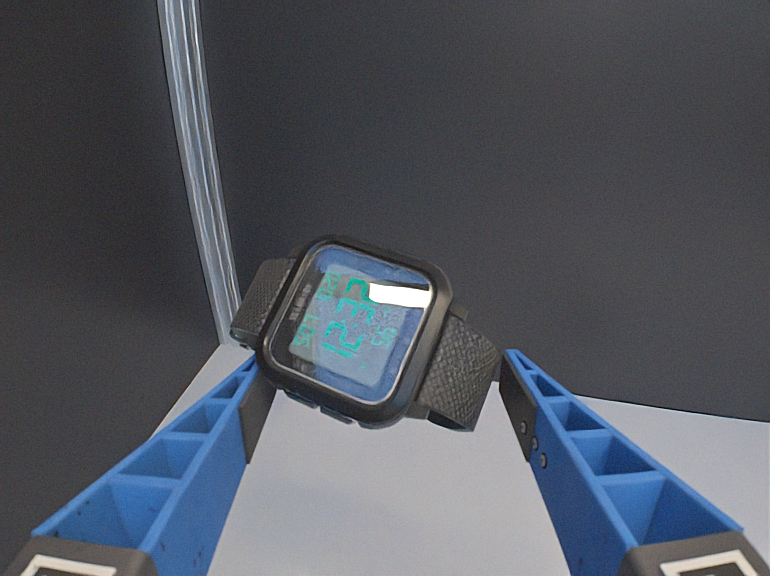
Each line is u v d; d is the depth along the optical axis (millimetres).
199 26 423
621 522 65
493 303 531
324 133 465
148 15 387
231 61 442
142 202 439
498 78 398
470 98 414
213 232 530
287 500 450
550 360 557
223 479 93
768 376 494
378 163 470
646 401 558
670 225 431
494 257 499
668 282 464
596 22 352
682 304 474
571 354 545
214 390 111
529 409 108
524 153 430
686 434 521
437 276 116
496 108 413
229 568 387
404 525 432
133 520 78
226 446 96
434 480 475
